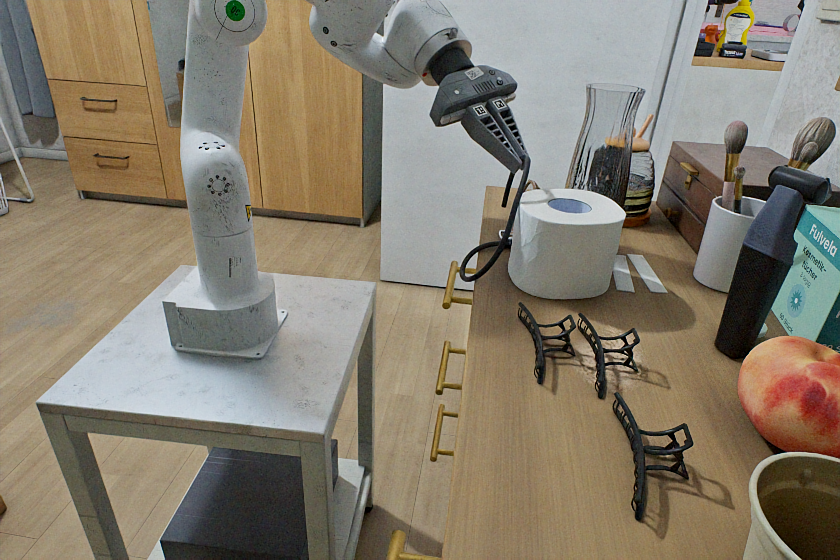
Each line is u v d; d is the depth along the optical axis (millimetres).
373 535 1199
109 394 698
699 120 1958
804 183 441
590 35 1677
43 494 1253
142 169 2686
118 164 2693
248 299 771
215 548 885
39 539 1155
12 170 3183
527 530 349
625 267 685
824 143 571
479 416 439
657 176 1891
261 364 766
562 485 382
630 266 691
